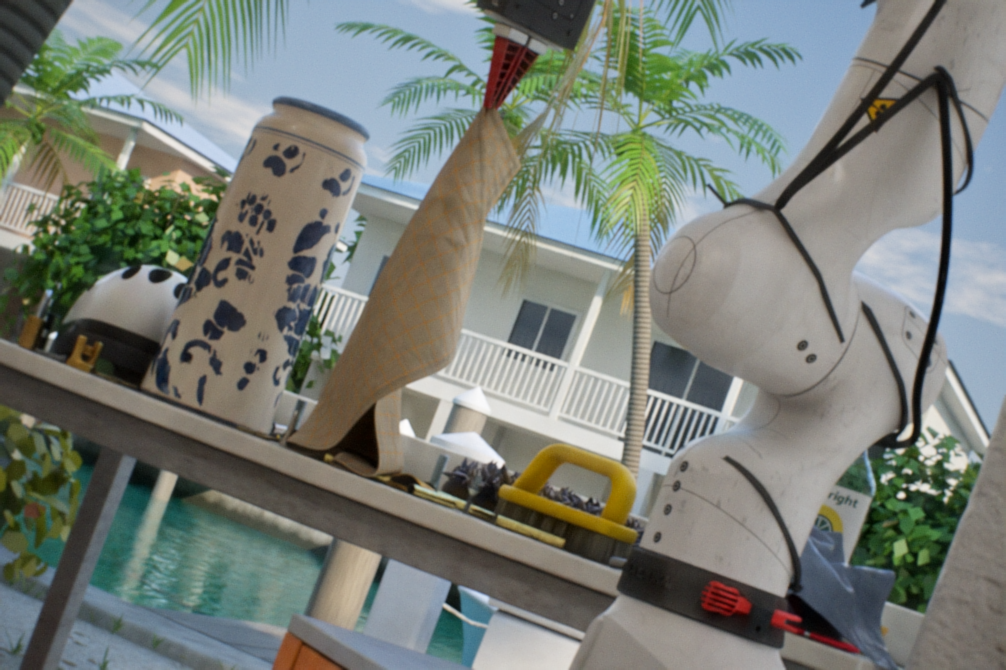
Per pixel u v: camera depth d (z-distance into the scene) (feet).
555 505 5.546
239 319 5.988
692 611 4.120
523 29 5.850
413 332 5.628
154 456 5.846
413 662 4.510
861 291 4.305
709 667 4.010
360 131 6.183
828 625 5.333
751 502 4.186
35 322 6.231
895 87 4.204
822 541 5.349
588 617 5.287
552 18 5.849
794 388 4.308
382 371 5.593
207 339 5.979
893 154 4.194
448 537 5.475
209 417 5.966
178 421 5.740
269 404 6.093
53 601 7.039
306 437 5.727
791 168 4.313
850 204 4.187
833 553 5.583
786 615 4.175
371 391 5.586
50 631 7.016
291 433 6.057
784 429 4.347
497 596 5.387
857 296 4.278
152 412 5.777
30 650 7.027
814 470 4.242
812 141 4.323
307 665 4.507
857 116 4.074
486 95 5.886
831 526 5.904
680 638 4.085
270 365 6.051
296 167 6.050
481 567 5.421
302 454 5.731
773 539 4.201
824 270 4.160
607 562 5.521
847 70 4.349
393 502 5.453
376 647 4.548
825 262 4.160
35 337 6.232
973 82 4.201
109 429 5.920
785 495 4.205
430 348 5.639
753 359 4.198
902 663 6.107
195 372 5.965
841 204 4.187
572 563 5.241
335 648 4.401
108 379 5.986
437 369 5.652
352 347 5.802
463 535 5.362
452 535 5.377
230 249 6.029
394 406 5.737
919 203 4.227
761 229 4.159
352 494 5.500
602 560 5.496
